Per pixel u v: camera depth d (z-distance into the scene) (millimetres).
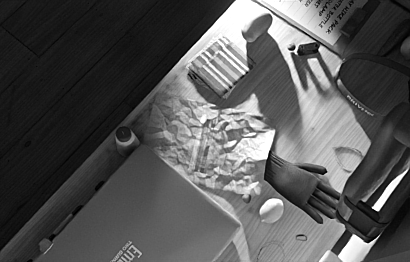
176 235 1203
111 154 1375
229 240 1203
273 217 1278
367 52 1488
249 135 1396
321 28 1507
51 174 2275
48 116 2366
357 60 1479
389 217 832
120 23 2534
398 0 1535
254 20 1450
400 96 1443
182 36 2515
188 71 1459
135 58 2471
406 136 724
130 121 1407
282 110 1424
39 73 2437
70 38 2502
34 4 2562
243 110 1422
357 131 1407
